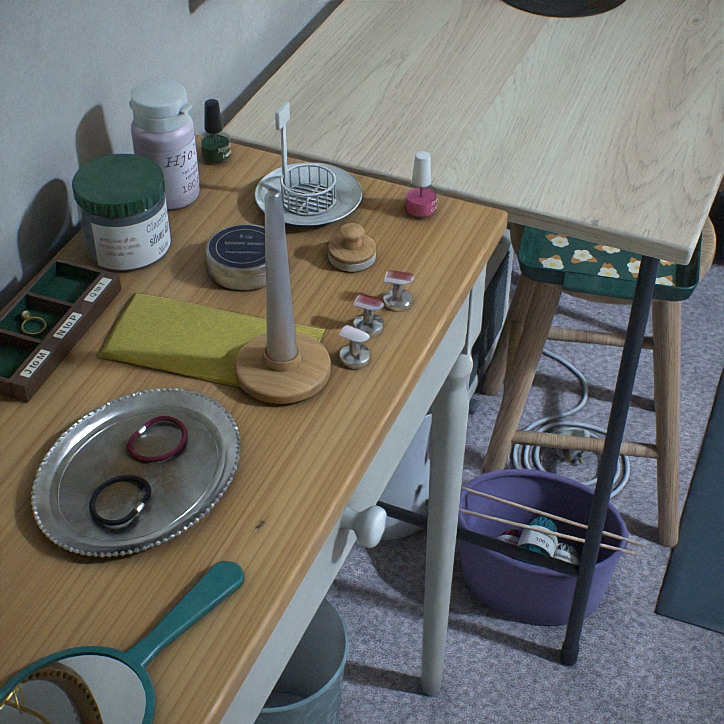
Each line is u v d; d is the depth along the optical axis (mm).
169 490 940
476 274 1148
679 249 1215
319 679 1628
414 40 1500
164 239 1135
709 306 2268
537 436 1803
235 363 1025
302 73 1443
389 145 1336
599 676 1706
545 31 1517
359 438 983
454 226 1183
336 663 1562
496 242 1188
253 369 1016
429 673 1645
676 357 1695
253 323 1077
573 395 2100
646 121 1373
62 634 849
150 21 1234
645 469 1980
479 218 1192
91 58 1157
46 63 1094
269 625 863
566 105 1396
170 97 1134
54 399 1013
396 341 1065
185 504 930
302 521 922
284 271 953
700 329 2223
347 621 1769
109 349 1052
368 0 1572
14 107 1069
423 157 1154
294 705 1422
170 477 949
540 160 1317
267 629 862
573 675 1707
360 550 1861
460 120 1373
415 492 1810
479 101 1401
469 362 1290
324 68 1451
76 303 1071
